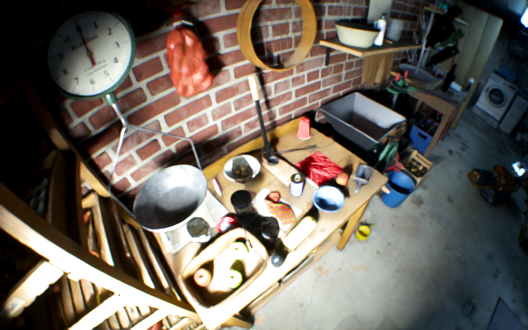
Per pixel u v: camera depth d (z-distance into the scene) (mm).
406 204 1930
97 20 212
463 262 1539
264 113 1047
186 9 481
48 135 394
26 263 252
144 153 750
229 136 997
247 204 810
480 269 1475
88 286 480
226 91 818
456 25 1632
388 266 1600
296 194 944
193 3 478
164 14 452
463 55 1841
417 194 1994
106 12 213
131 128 651
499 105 2547
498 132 2797
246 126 1027
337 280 1570
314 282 1572
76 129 497
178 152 862
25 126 352
